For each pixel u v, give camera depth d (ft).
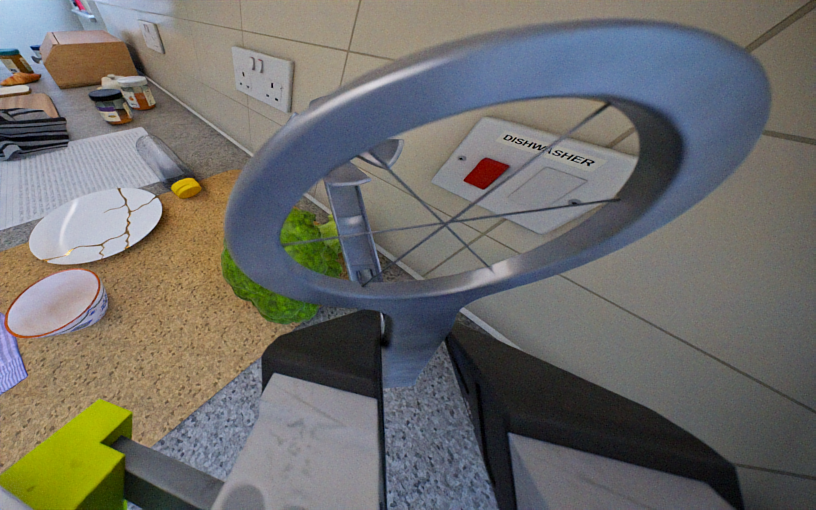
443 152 0.708
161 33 2.075
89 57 2.835
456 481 0.602
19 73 2.978
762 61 0.324
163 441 0.644
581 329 0.649
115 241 1.116
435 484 0.598
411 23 0.615
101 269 1.026
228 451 0.633
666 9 0.357
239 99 1.543
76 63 2.809
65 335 0.827
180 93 2.492
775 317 0.410
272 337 0.837
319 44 0.864
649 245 0.482
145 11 2.123
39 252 1.025
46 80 3.160
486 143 0.588
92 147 1.839
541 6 0.444
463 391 0.229
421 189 0.825
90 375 0.743
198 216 1.282
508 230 0.672
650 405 0.610
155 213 1.231
